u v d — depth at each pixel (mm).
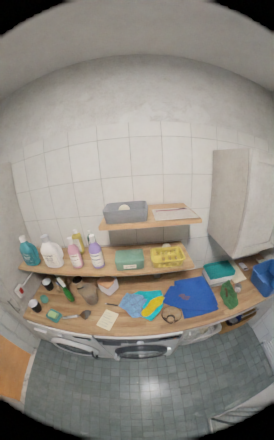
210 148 784
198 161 818
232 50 259
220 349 901
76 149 756
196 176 857
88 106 657
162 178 856
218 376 579
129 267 766
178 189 887
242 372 493
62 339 697
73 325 680
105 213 628
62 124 686
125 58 510
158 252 874
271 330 671
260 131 713
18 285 710
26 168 764
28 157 735
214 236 899
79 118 684
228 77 543
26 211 888
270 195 545
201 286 925
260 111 637
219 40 213
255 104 617
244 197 564
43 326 650
